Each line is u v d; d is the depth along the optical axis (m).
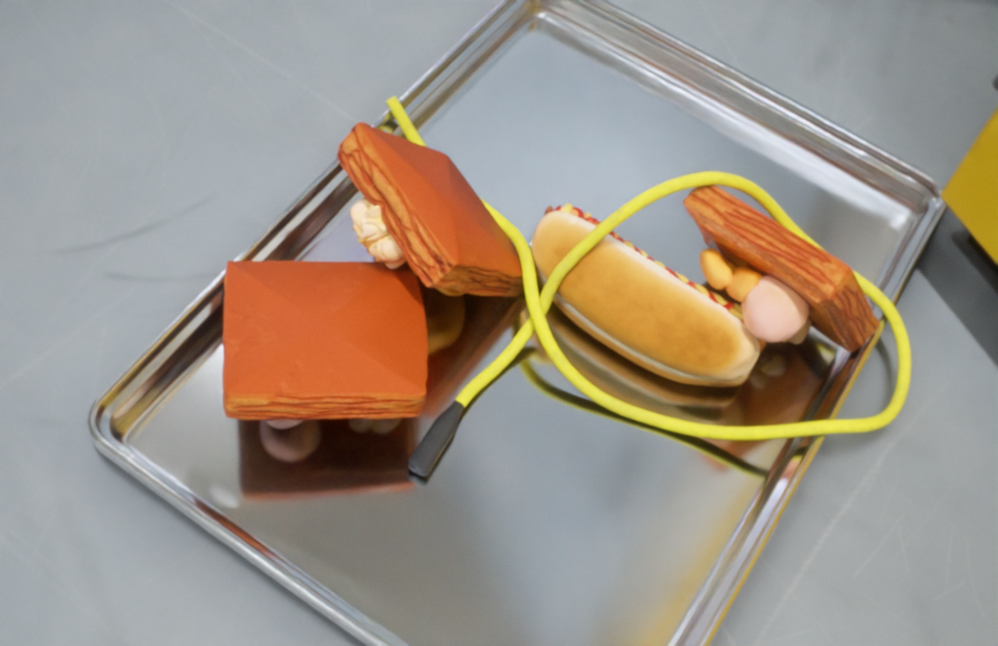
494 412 0.625
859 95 0.794
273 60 0.750
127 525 0.569
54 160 0.686
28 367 0.609
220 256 0.662
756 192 0.619
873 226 0.728
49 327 0.624
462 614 0.563
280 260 0.657
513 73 0.765
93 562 0.556
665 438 0.628
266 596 0.558
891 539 0.611
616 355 0.654
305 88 0.739
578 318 0.649
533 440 0.619
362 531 0.580
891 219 0.733
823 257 0.569
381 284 0.616
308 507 0.584
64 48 0.737
